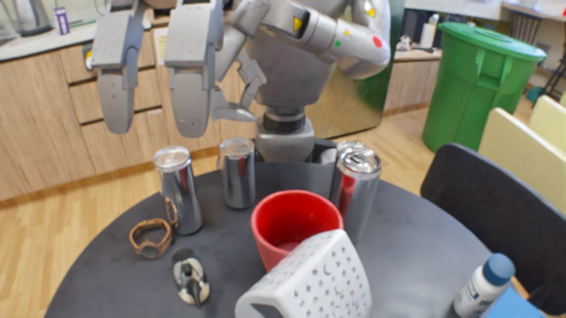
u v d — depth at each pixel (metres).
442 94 1.828
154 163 0.379
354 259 0.209
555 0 2.855
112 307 0.339
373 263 0.422
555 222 0.455
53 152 1.334
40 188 1.387
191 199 0.419
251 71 0.401
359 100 1.994
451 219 0.495
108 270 0.384
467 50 1.532
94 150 1.451
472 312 0.328
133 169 1.679
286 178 0.575
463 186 0.640
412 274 0.405
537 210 0.492
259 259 0.423
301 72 0.553
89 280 0.366
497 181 0.569
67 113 1.276
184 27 0.164
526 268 0.509
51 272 1.111
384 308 0.363
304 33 0.389
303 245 0.227
